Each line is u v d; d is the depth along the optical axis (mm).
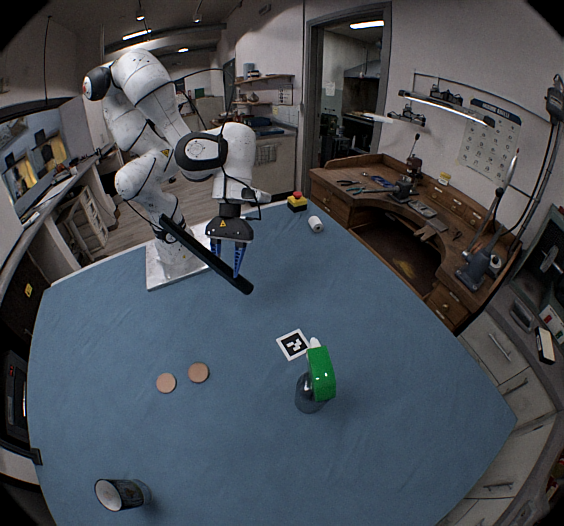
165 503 233
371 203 968
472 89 577
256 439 380
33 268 708
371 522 217
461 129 768
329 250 812
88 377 420
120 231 2344
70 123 1476
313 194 1268
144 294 652
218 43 3277
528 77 248
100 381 422
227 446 364
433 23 464
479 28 271
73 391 374
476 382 424
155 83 301
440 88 736
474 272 548
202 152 382
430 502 219
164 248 694
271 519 241
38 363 390
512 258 590
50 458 180
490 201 788
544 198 486
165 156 530
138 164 465
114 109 374
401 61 825
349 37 2507
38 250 920
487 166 728
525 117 402
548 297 418
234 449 360
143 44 2293
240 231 475
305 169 2362
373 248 1053
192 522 210
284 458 350
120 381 436
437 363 488
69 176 1422
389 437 368
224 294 664
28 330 552
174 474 295
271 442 377
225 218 479
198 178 483
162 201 576
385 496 263
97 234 1953
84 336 511
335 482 305
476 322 593
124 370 461
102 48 1324
